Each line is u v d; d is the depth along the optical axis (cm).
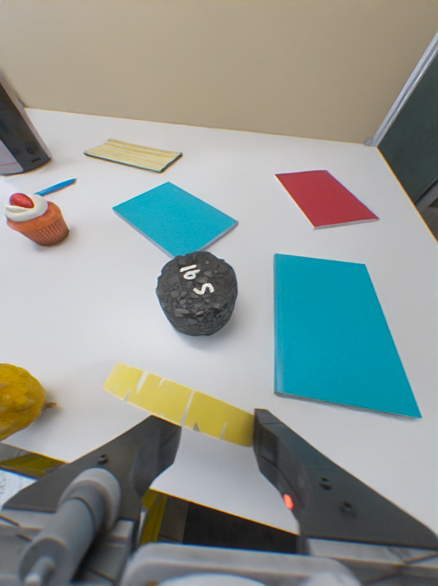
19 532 5.2
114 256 31.6
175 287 20.7
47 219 29.3
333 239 35.2
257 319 25.9
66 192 41.8
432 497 16.7
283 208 40.3
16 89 68.9
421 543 5.4
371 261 32.4
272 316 26.2
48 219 29.4
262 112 59.9
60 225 31.7
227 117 62.8
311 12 44.0
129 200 38.8
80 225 35.8
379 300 28.0
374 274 30.8
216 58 52.8
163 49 53.5
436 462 18.0
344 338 23.5
